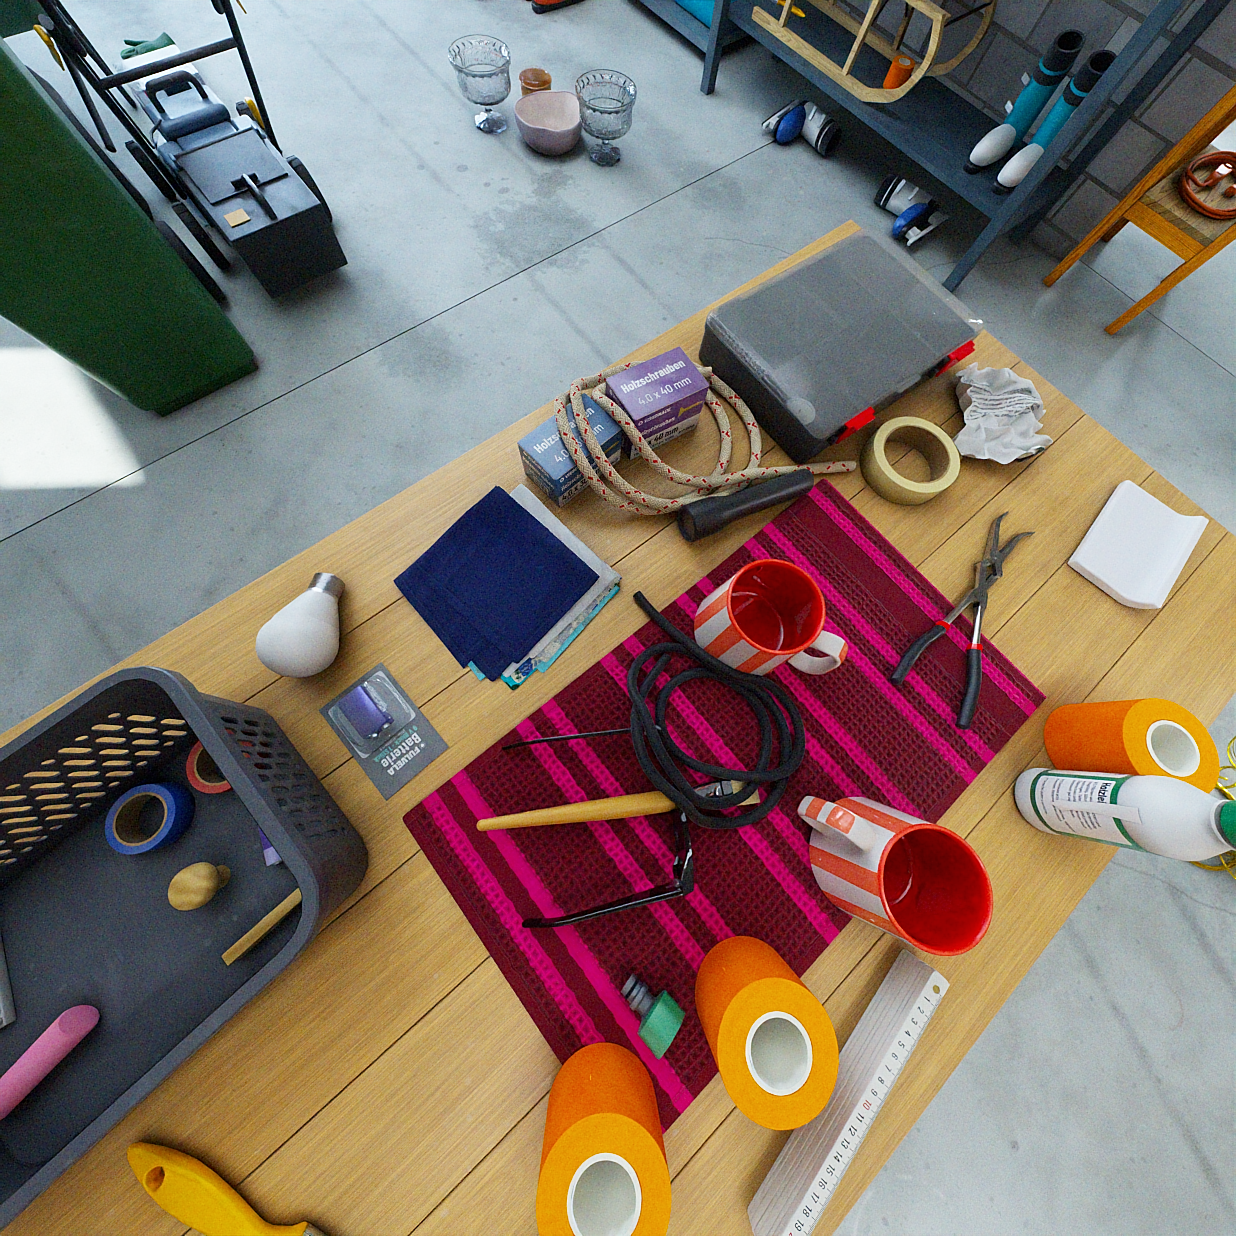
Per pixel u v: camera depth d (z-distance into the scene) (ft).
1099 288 5.594
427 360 4.691
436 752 1.210
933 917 1.038
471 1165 0.981
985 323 5.311
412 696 1.250
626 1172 0.901
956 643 1.381
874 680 1.332
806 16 5.603
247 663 1.249
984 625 1.413
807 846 1.194
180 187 4.285
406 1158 0.978
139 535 3.982
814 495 1.499
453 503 1.422
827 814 1.030
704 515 1.316
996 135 4.698
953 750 1.288
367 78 5.886
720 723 1.270
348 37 6.100
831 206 5.724
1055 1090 3.234
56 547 3.908
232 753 0.889
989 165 4.972
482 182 5.474
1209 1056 3.350
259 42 5.961
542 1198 0.810
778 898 1.155
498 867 1.137
